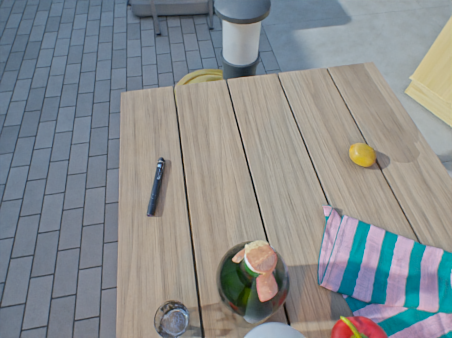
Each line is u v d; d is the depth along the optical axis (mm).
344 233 555
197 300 502
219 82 785
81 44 2103
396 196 606
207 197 604
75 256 1303
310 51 2050
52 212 1415
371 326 424
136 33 2169
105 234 1356
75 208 1426
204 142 679
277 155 659
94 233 1359
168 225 572
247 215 583
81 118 1732
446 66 1564
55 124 1708
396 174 631
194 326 480
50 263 1287
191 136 688
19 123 1713
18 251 1316
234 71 904
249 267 299
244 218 579
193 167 643
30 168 1549
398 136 686
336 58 2009
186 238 558
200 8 2224
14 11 2329
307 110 730
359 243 538
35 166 1555
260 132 694
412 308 487
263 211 587
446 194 605
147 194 608
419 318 484
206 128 701
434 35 2141
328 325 480
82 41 2121
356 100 747
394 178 626
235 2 741
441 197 602
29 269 1274
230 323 482
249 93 762
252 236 560
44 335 1142
